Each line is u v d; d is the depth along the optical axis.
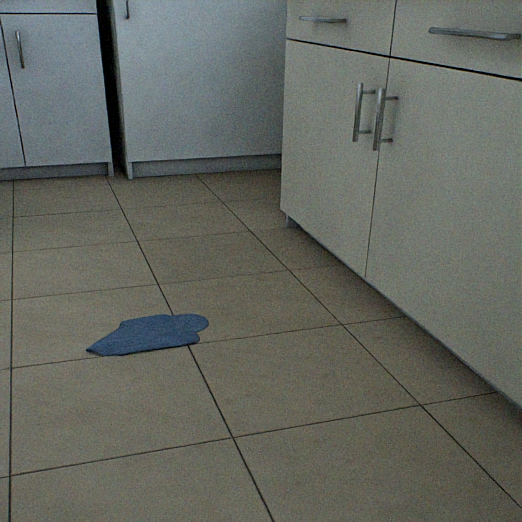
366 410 1.157
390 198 1.361
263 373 1.266
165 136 2.496
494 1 0.974
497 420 1.134
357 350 1.352
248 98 2.514
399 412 1.153
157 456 1.036
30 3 2.213
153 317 1.445
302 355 1.331
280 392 1.206
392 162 1.331
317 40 1.582
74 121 2.444
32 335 1.396
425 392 1.213
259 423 1.119
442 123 1.146
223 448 1.056
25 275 1.690
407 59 1.252
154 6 2.259
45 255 1.819
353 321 1.473
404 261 1.345
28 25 2.244
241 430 1.100
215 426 1.109
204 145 2.557
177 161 2.608
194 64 2.394
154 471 1.003
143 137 2.474
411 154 1.258
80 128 2.463
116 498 0.949
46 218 2.117
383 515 0.924
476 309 1.134
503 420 1.135
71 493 0.957
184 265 1.764
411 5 1.181
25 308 1.514
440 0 1.098
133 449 1.051
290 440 1.077
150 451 1.049
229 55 2.413
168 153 2.532
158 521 0.909
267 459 1.033
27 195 2.351
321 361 1.310
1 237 1.948
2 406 1.156
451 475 1.003
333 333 1.419
